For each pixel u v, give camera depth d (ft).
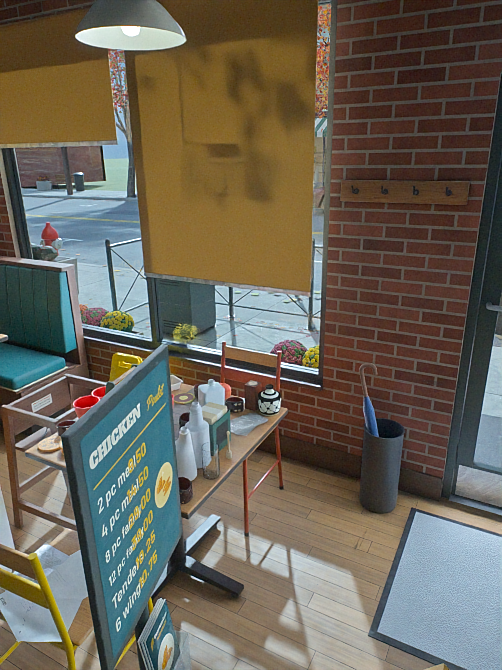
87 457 2.276
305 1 7.155
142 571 2.975
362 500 8.724
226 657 6.172
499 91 6.672
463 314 7.672
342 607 6.826
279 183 8.214
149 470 2.977
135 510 2.821
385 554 7.714
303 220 8.217
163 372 3.089
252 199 8.539
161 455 3.147
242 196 8.612
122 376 6.670
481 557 7.599
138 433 2.793
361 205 7.892
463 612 6.698
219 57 8.026
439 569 7.393
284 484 9.383
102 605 2.515
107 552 2.526
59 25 9.307
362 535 8.104
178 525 3.546
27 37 9.755
